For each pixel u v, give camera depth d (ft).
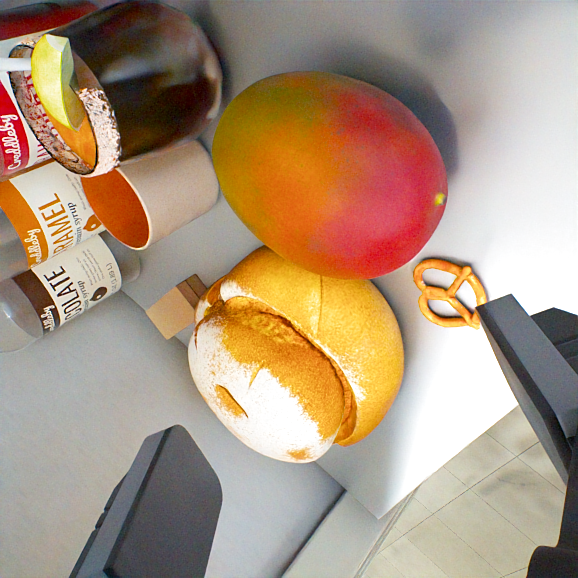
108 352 2.220
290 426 1.347
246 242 1.608
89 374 2.148
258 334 1.355
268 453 1.491
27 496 1.856
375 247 0.927
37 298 1.808
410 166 0.888
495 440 5.799
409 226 0.912
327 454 1.984
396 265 0.990
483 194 1.059
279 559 1.908
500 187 1.031
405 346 1.420
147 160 1.365
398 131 0.891
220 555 1.874
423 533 7.679
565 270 1.041
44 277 1.825
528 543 6.375
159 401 2.144
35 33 1.328
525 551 6.486
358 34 1.048
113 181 1.548
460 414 1.429
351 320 1.257
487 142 1.002
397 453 1.703
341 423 1.534
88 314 2.304
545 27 0.860
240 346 1.347
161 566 0.320
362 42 1.051
